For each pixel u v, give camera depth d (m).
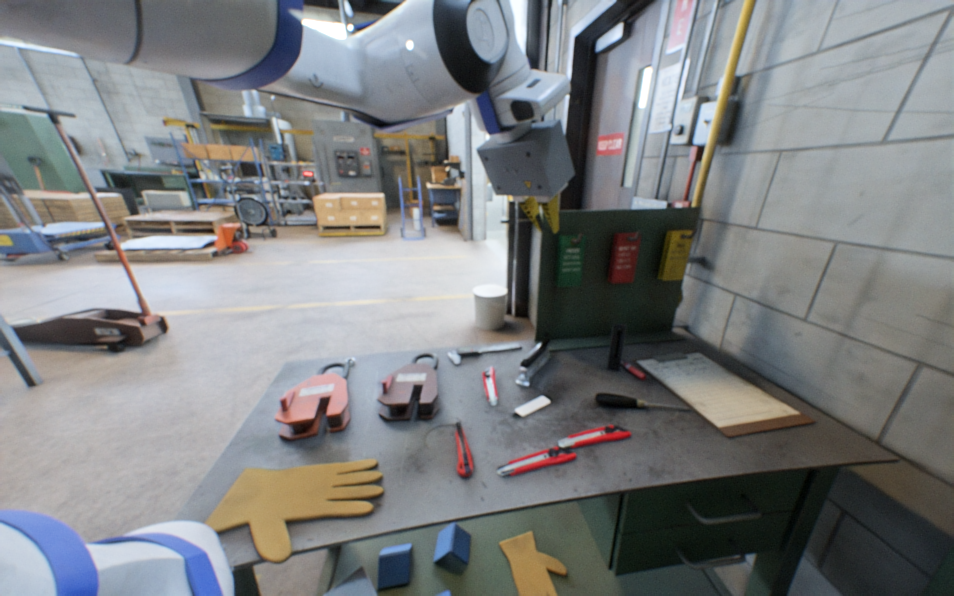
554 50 2.425
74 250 5.614
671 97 1.356
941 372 0.733
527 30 2.606
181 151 10.129
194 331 3.133
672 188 1.372
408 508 0.600
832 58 0.874
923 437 0.765
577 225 1.021
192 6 0.182
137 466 1.802
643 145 1.527
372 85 0.386
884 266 0.793
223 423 2.056
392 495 0.622
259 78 0.238
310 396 0.804
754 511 0.808
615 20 1.883
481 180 6.438
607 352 1.090
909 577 0.819
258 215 6.536
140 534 0.269
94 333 2.838
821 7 0.898
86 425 2.082
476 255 5.746
